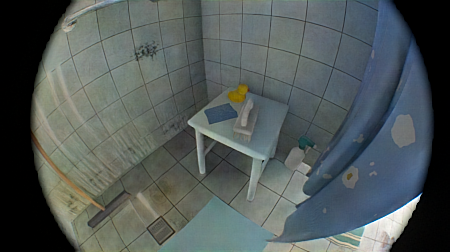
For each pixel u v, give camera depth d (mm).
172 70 711
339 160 325
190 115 1001
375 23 199
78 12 134
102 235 347
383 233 280
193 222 533
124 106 559
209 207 597
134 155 713
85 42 259
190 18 614
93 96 396
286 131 758
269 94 702
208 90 1014
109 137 534
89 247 238
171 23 549
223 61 770
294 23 419
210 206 601
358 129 245
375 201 103
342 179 188
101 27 287
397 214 312
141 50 506
